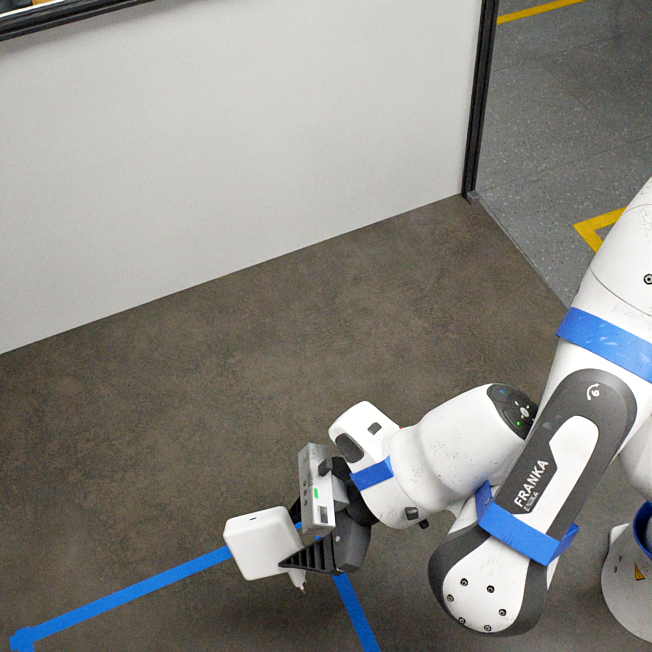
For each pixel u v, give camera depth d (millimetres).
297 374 1267
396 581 1053
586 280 613
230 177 1245
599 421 572
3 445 1209
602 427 572
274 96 1166
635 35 3316
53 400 1256
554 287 2480
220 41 1062
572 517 594
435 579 652
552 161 2846
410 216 1478
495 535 611
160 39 1024
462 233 1445
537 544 602
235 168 1236
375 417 790
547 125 2972
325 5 1088
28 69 979
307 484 769
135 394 1257
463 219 1467
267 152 1239
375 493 744
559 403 583
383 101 1261
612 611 1011
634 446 764
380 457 746
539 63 3220
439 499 728
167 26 1014
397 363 1272
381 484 739
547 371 1250
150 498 1143
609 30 3347
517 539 605
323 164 1308
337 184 1356
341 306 1351
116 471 1173
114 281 1305
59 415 1238
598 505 1106
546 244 2595
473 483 701
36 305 1272
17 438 1215
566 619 1012
